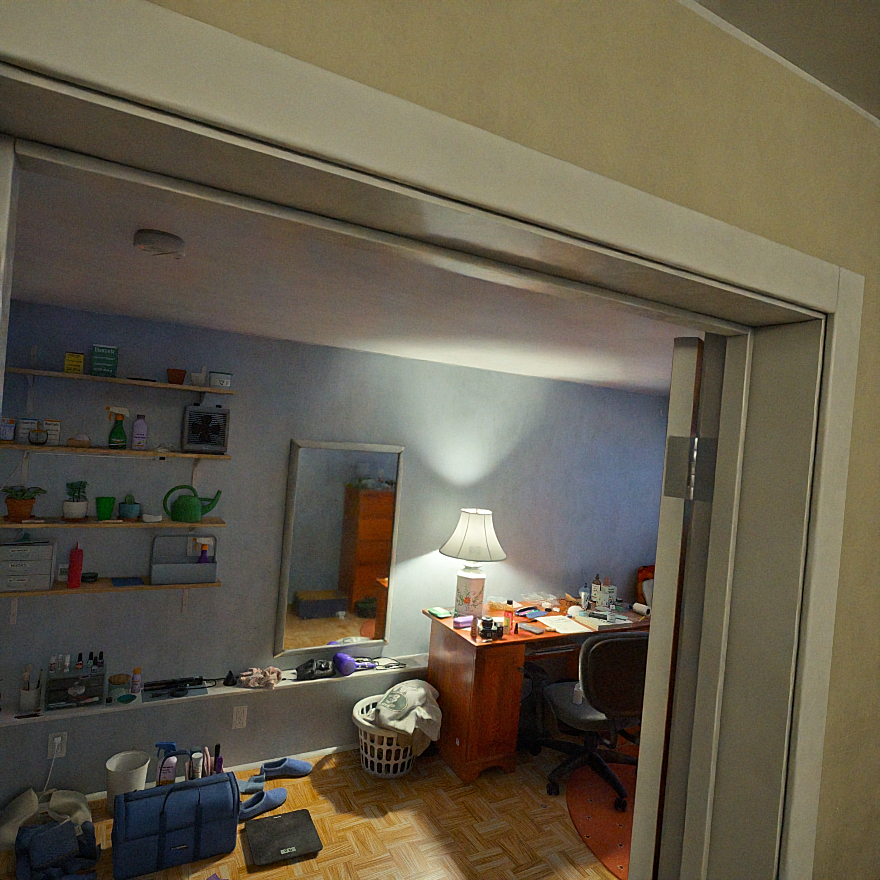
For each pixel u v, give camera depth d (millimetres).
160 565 2839
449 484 3817
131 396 2920
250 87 373
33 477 2741
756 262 624
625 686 3004
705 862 787
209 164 416
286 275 1826
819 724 724
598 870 2572
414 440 3682
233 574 3193
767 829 724
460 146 447
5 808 2485
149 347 2948
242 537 3207
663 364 3036
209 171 428
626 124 544
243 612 3228
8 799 2610
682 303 694
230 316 2674
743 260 614
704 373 856
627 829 2856
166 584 2856
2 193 394
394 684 3503
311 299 2153
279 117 382
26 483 2719
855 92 701
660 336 2299
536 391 4121
